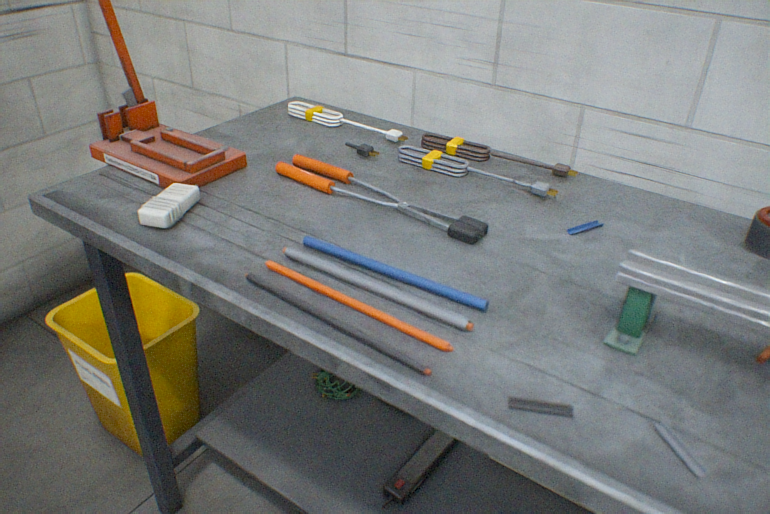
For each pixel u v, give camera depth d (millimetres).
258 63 1695
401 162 1222
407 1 1352
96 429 1781
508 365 732
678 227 1028
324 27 1512
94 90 2162
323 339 764
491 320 804
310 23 1532
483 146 1248
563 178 1179
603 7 1128
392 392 713
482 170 1200
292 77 1645
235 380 1967
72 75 2078
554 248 961
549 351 755
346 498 1380
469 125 1399
